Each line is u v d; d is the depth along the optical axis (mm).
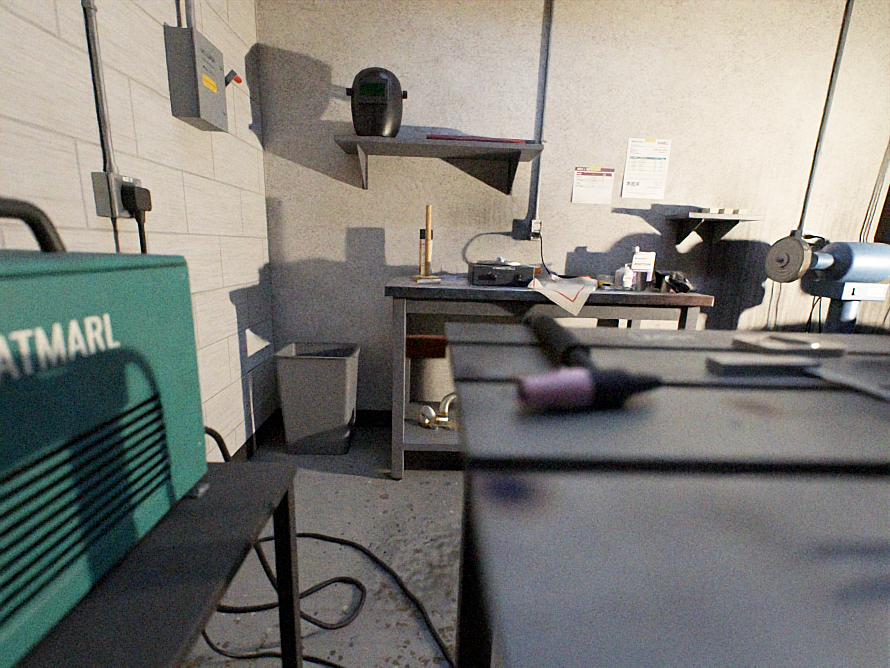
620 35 1879
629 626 115
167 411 547
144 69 1137
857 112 1982
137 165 1121
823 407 291
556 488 180
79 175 938
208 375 1513
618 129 1966
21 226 809
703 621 117
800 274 1697
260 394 1987
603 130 1965
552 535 151
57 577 390
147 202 1046
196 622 411
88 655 374
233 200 1665
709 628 115
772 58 1919
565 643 109
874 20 1898
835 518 166
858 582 134
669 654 107
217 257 1553
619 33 1877
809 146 2009
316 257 2052
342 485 1700
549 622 115
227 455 784
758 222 2081
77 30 923
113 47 1026
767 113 1971
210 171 1487
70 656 373
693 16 1871
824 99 1965
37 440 365
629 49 1893
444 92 1908
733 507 171
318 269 2065
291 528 708
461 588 576
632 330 557
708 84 1935
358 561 1297
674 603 123
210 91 1307
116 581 455
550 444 221
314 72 1873
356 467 1840
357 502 1592
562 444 222
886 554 147
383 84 1629
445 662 991
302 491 1649
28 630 362
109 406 447
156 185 1200
